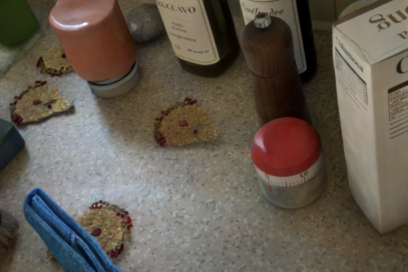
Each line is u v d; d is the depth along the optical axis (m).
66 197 0.608
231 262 0.532
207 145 0.627
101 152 0.642
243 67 0.699
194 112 0.656
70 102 0.692
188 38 0.652
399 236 0.525
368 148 0.455
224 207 0.572
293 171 0.521
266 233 0.546
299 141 0.533
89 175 0.623
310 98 0.650
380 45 0.400
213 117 0.652
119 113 0.678
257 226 0.553
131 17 0.749
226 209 0.570
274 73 0.536
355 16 0.423
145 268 0.541
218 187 0.589
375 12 0.423
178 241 0.554
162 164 0.619
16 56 0.769
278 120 0.556
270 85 0.546
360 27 0.415
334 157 0.593
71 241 0.407
